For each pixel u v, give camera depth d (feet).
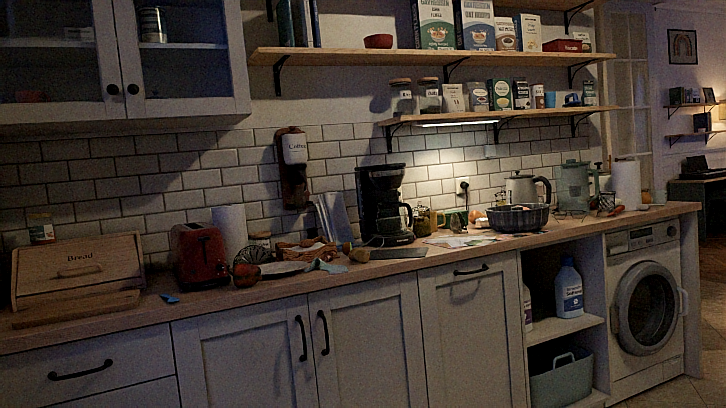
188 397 4.398
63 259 5.009
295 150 6.389
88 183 5.702
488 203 8.281
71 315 4.122
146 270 6.004
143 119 5.055
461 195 8.030
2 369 3.784
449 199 7.929
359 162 7.211
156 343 4.268
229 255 5.861
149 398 4.256
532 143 8.668
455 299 5.679
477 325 5.832
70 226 5.636
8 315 4.506
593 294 6.944
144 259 5.991
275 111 6.649
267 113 6.602
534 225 6.253
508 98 7.842
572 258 6.932
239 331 4.606
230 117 5.601
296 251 5.778
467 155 8.057
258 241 6.045
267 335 4.724
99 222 5.770
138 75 4.962
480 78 8.133
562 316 6.940
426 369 5.504
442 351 5.623
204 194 6.280
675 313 7.578
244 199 6.500
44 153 5.502
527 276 8.131
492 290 5.914
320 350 4.940
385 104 7.376
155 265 6.047
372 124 7.284
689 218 7.656
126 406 4.178
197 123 5.857
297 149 6.399
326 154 6.982
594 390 7.068
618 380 7.277
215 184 6.330
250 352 4.657
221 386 4.548
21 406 3.845
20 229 5.431
